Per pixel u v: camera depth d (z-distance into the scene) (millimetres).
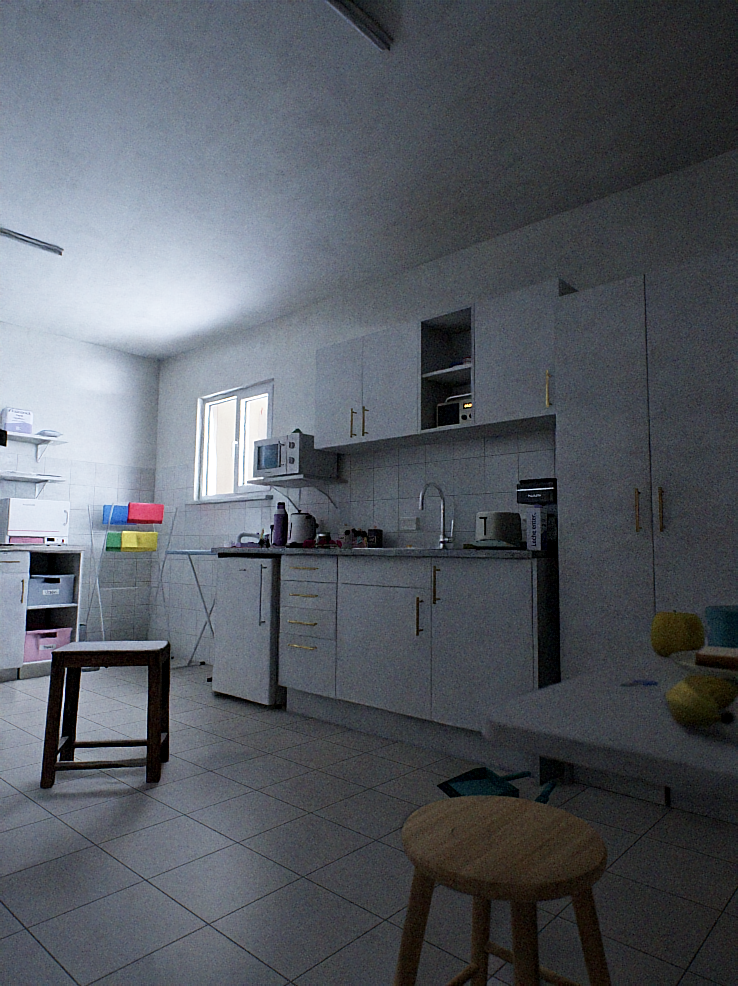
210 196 3074
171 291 4217
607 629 2374
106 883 1692
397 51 2169
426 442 3552
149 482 5632
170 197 3086
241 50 2171
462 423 3233
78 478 5169
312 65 2235
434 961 1384
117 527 5390
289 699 3496
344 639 3164
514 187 2973
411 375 3358
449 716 2715
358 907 1590
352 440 3612
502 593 2592
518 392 2919
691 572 2196
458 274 3594
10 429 4651
